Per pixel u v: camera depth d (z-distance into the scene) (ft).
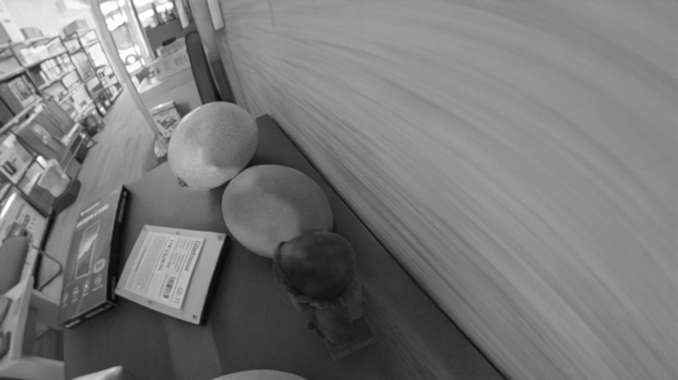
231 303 0.416
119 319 0.350
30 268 2.129
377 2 0.203
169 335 0.352
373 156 0.386
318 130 0.547
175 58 2.578
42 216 3.085
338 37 0.294
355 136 0.405
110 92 9.850
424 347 0.354
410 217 0.377
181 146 0.468
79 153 5.322
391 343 0.364
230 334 0.372
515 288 0.227
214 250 0.466
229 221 0.373
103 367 0.255
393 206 0.410
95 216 0.507
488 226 0.233
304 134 0.661
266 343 0.365
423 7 0.166
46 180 3.161
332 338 0.175
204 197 0.617
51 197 3.670
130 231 0.531
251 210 0.349
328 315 0.183
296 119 0.659
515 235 0.203
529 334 0.226
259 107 1.132
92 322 0.322
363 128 0.368
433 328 0.376
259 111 1.189
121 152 5.526
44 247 2.907
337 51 0.315
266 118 0.896
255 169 0.393
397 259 0.513
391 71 0.249
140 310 0.378
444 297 0.399
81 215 0.509
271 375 0.213
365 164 0.425
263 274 0.463
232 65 1.390
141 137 5.988
